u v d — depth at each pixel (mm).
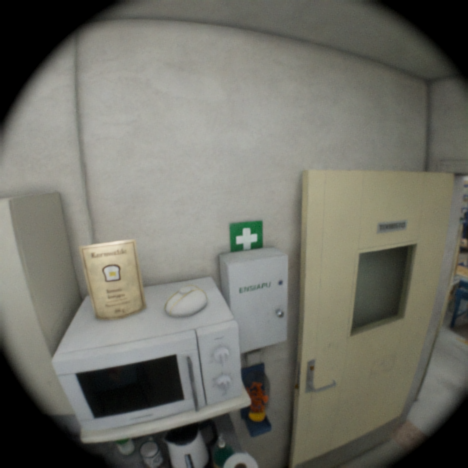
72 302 731
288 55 889
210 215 924
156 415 595
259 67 862
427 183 1081
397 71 1098
